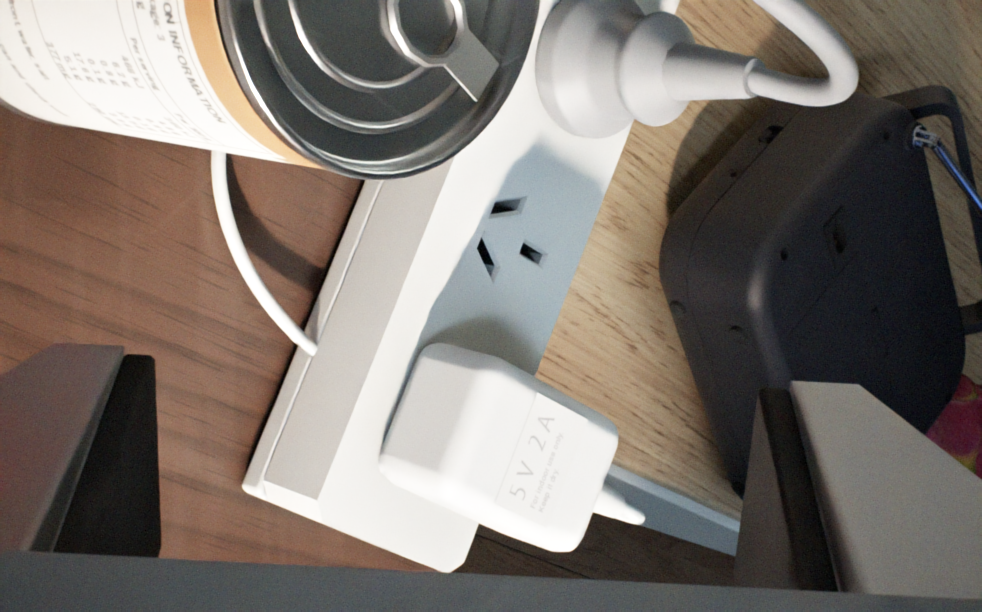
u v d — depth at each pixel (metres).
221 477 0.466
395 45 0.346
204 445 0.461
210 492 0.464
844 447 0.109
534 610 0.057
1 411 0.108
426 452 0.442
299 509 0.454
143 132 0.376
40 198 0.420
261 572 0.058
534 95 0.476
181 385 0.454
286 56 0.329
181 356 0.452
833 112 0.905
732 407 0.926
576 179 0.491
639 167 0.914
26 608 0.056
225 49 0.321
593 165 0.495
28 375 0.112
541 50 0.471
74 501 0.103
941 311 0.980
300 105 0.333
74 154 0.424
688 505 1.024
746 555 0.119
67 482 0.102
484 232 0.471
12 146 0.413
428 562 0.475
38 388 0.111
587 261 0.899
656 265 0.933
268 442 0.466
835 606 0.058
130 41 0.342
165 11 0.329
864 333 0.930
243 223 0.459
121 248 0.436
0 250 0.415
